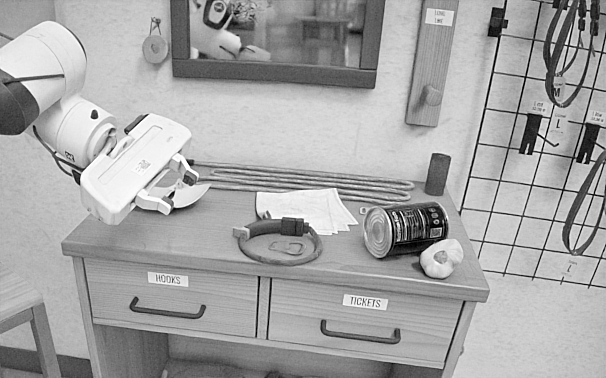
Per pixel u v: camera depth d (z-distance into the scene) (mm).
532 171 1126
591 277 1235
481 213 1212
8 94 588
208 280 920
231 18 1070
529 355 1406
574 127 1047
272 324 946
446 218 848
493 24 946
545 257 1236
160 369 1576
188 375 1485
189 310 966
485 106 1031
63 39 637
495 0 945
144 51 1125
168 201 714
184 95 1200
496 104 1064
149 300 972
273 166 1258
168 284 942
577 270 1234
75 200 1423
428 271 817
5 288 845
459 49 1018
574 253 1052
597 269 1219
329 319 915
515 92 1039
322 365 1557
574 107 1024
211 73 1136
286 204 1048
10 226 1517
